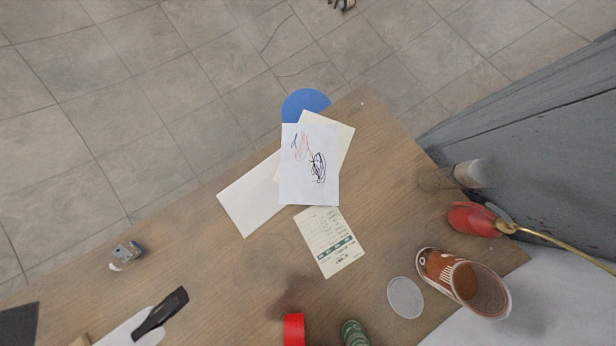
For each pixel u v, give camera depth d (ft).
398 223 1.993
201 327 1.797
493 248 1.961
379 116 2.248
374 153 2.152
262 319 1.807
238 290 1.852
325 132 2.192
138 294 1.852
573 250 1.428
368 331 1.799
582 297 1.603
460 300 1.508
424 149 2.423
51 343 1.802
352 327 1.725
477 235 1.827
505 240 1.979
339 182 2.078
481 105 3.170
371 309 1.832
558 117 1.413
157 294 1.850
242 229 1.959
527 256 1.955
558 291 1.678
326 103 3.438
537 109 1.459
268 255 1.915
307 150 2.141
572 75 1.768
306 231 1.964
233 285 1.860
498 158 1.805
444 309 1.848
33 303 0.773
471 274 1.725
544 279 1.780
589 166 1.463
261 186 2.054
